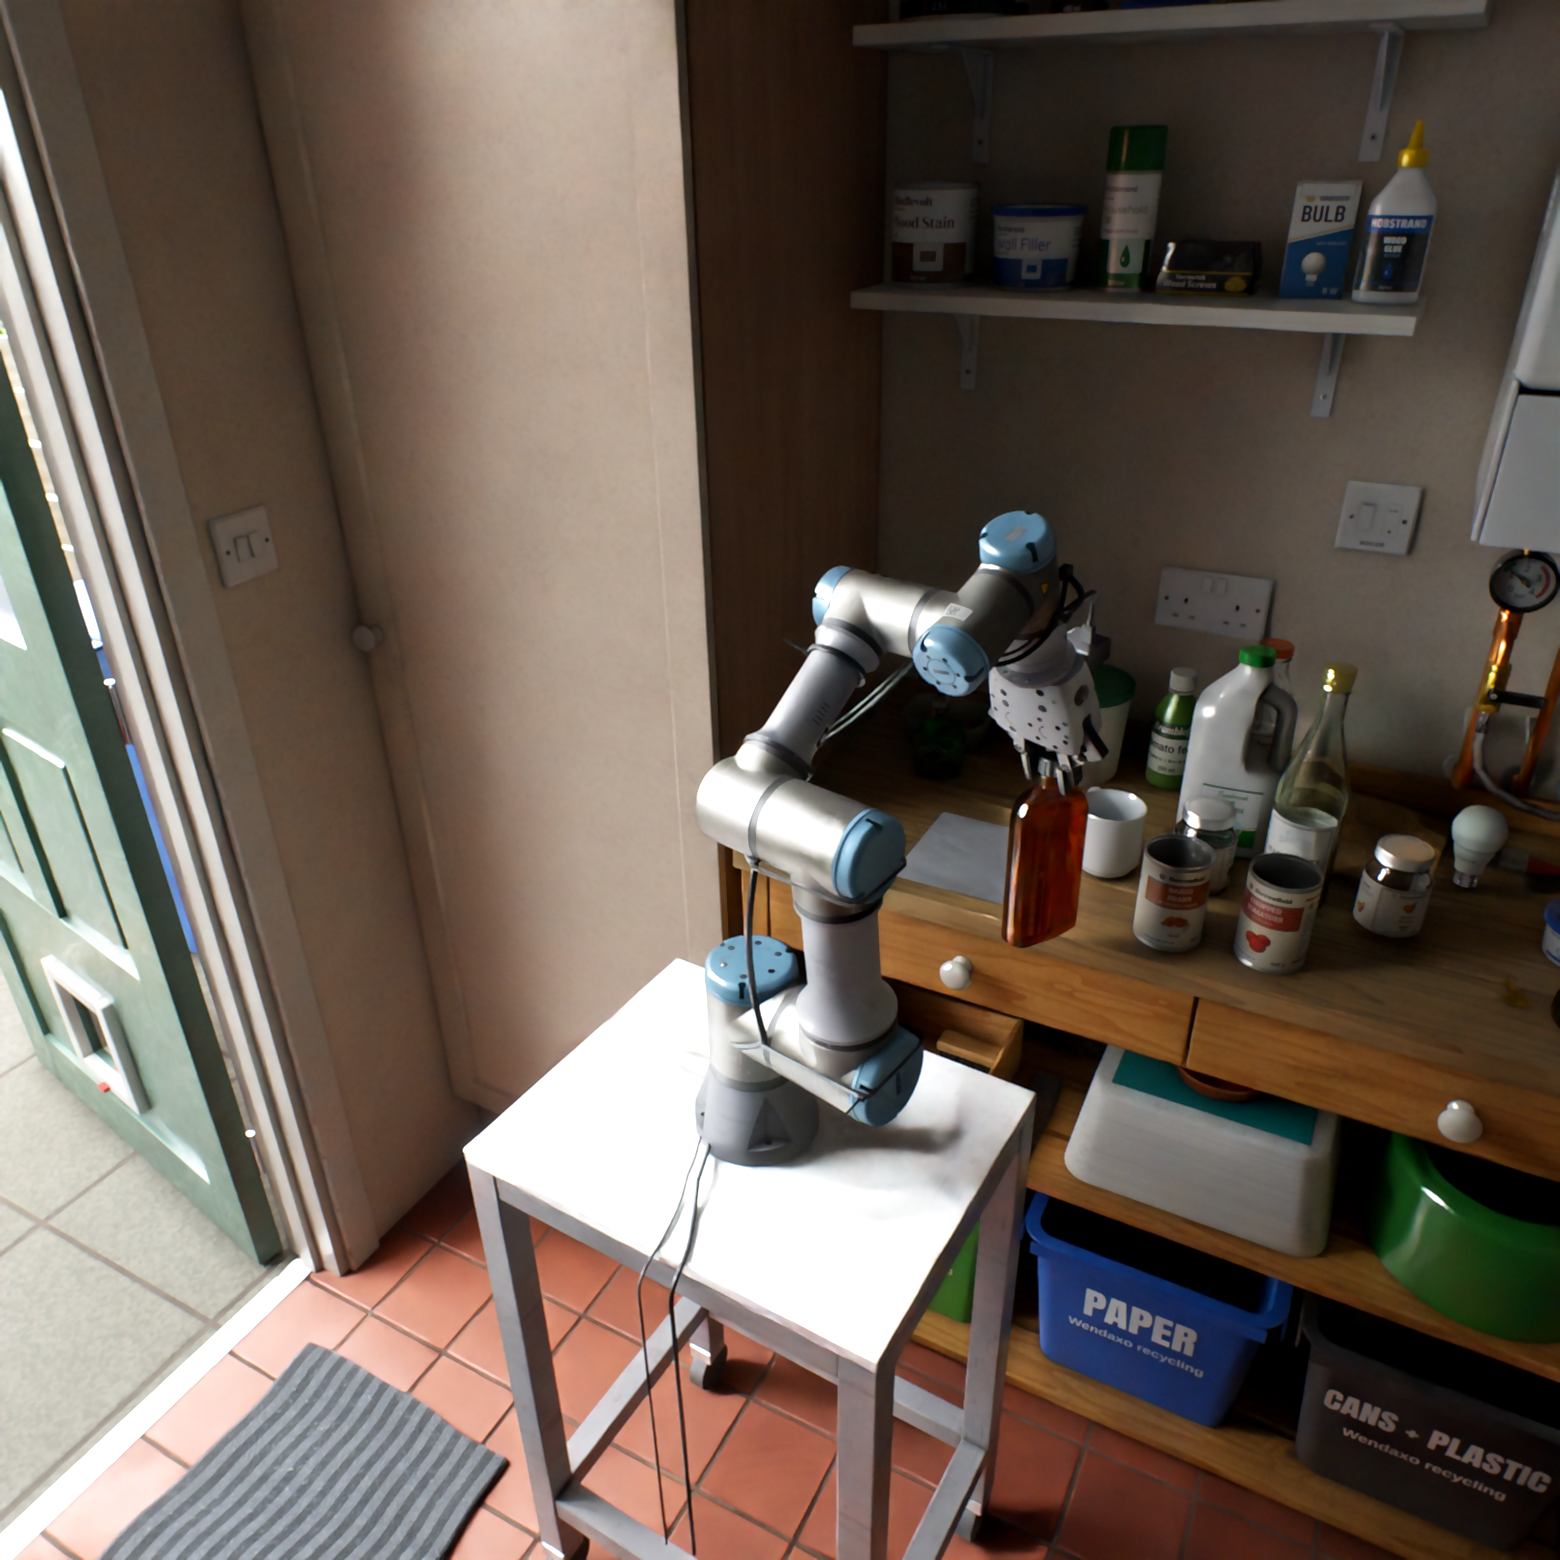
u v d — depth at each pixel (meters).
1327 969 1.307
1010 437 1.671
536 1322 1.329
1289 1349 1.800
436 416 1.499
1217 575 1.610
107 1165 2.228
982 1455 1.502
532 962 1.890
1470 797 1.568
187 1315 1.940
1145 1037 1.387
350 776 1.779
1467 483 1.433
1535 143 1.269
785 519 1.552
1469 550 1.463
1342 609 1.562
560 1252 2.038
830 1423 1.761
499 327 1.396
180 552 1.440
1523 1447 1.427
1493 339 1.360
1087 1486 1.673
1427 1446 1.501
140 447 1.367
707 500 1.375
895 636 1.019
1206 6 1.188
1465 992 1.268
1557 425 1.117
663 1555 1.402
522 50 1.233
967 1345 1.814
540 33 1.216
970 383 1.660
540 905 1.819
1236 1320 1.528
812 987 1.023
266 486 1.543
